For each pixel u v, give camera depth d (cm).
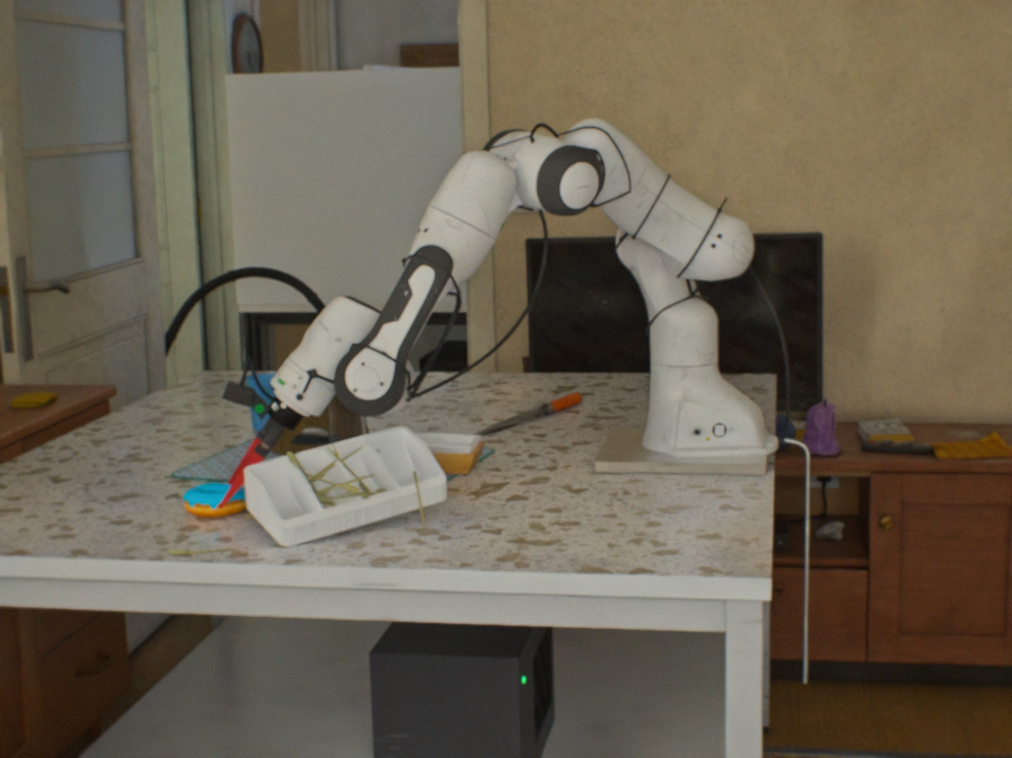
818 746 335.0
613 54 392.4
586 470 249.6
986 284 387.2
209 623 426.5
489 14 395.8
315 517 211.1
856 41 382.0
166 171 534.3
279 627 350.1
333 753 280.4
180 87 528.4
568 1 391.9
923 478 354.3
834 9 381.5
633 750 278.6
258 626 351.1
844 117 385.8
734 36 386.7
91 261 381.0
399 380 216.2
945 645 360.4
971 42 377.6
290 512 217.2
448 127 493.9
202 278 558.0
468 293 409.4
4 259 333.1
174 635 417.2
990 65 377.8
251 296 516.6
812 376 375.1
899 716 350.0
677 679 312.5
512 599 198.1
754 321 375.0
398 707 257.4
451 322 221.9
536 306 383.5
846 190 388.8
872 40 381.4
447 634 264.1
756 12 384.8
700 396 250.8
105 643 326.2
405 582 199.1
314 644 338.3
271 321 518.5
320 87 499.5
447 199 222.6
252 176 509.1
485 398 313.3
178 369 546.5
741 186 393.0
